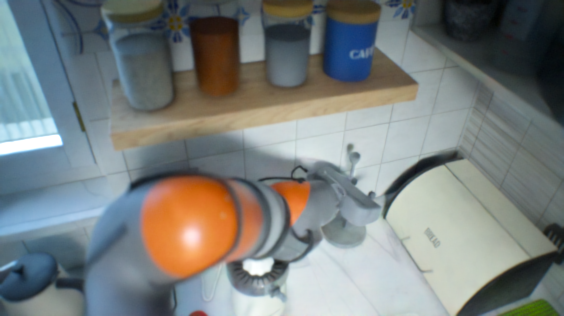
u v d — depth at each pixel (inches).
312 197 33.67
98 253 18.71
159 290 19.46
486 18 33.85
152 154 38.07
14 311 31.29
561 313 40.22
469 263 38.44
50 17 32.84
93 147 41.04
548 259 37.14
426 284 42.66
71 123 38.53
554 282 41.60
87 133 39.94
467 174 45.61
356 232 47.46
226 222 18.40
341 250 45.99
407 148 49.50
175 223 17.52
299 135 42.61
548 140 39.59
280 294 33.90
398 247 46.49
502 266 36.68
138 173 38.81
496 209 41.35
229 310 39.82
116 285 18.04
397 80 33.50
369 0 32.17
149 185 19.23
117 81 32.21
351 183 39.99
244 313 37.66
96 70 31.77
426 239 42.89
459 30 35.05
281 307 38.65
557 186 39.44
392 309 40.30
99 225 19.92
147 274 18.45
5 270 33.12
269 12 28.47
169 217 17.59
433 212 43.35
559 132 25.36
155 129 27.67
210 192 18.44
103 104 33.60
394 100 33.33
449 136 50.80
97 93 32.88
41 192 41.27
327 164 46.55
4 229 37.30
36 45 33.51
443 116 48.23
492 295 37.75
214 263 18.60
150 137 27.91
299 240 30.32
